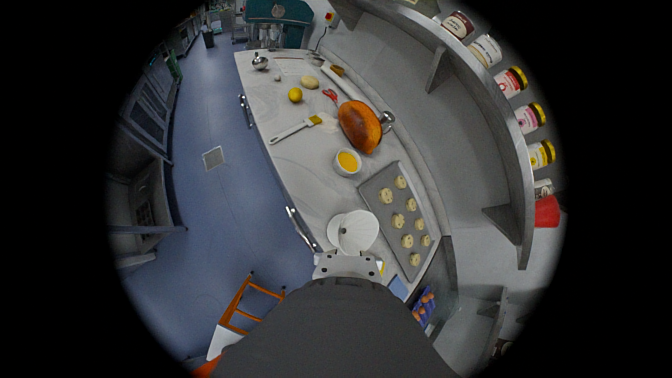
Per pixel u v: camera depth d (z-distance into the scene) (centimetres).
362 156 45.2
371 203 41.5
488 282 33.8
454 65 15.7
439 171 52.1
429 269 49.6
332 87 50.7
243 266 82.5
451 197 51.1
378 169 47.1
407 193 51.8
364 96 60.2
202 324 39.1
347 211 37.2
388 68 42.3
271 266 93.4
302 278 101.4
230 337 19.9
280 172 31.7
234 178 96.7
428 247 51.4
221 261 74.3
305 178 34.2
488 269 34.9
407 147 59.6
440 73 21.8
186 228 63.5
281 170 31.9
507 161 16.8
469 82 15.4
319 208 33.9
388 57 37.8
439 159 49.4
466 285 50.7
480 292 38.7
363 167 44.0
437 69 19.6
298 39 54.4
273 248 98.7
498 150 22.7
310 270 106.6
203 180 81.4
